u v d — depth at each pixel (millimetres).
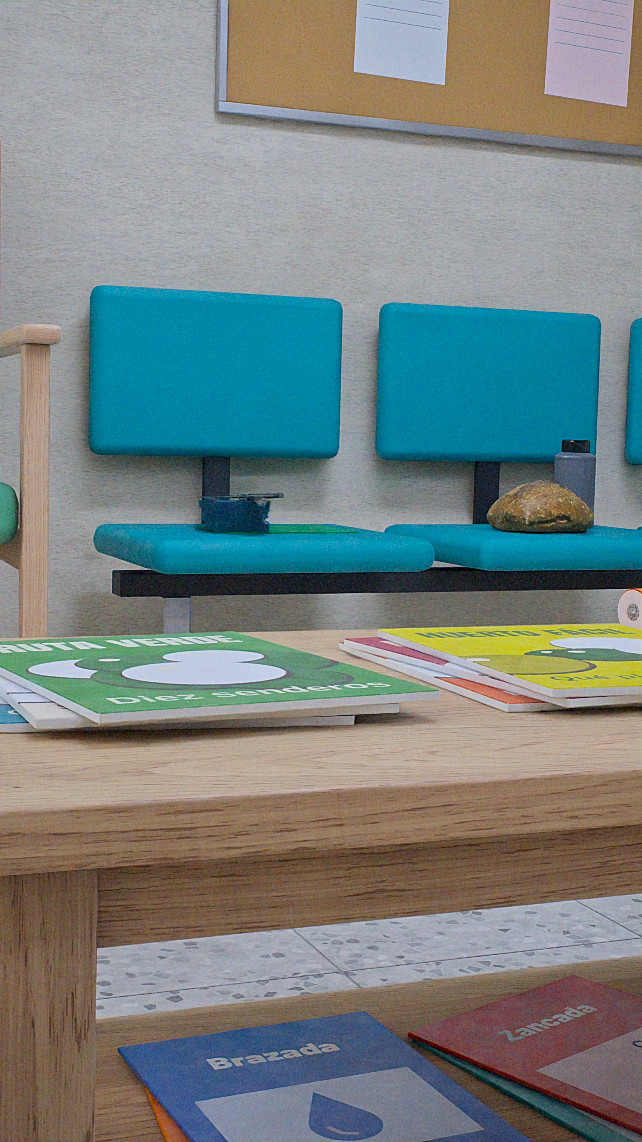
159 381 2767
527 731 874
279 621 2974
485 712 932
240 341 2815
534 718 916
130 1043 1176
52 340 2098
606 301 3174
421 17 2951
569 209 3123
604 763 792
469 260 3052
